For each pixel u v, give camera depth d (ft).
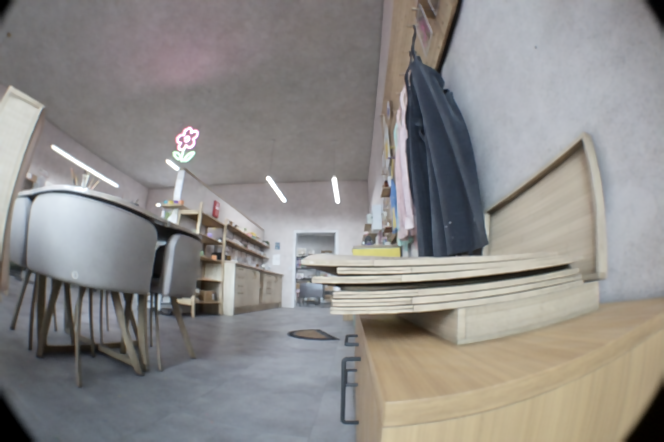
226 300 13.483
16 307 2.265
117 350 3.631
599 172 1.068
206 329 8.146
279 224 25.466
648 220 0.673
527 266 1.009
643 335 0.365
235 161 22.335
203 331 7.684
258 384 3.607
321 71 12.756
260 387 3.480
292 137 18.927
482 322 0.911
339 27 10.043
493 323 0.903
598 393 0.353
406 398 0.459
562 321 0.852
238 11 8.905
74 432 0.964
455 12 2.856
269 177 18.128
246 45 10.824
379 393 0.531
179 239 4.045
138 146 18.793
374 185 18.302
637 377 0.323
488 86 2.461
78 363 1.900
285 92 14.301
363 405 1.138
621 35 0.624
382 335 1.315
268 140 19.255
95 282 2.378
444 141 3.300
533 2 1.305
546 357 0.500
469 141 2.703
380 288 1.135
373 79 13.223
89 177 18.433
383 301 1.044
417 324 1.579
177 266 3.960
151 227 3.387
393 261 1.311
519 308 0.905
